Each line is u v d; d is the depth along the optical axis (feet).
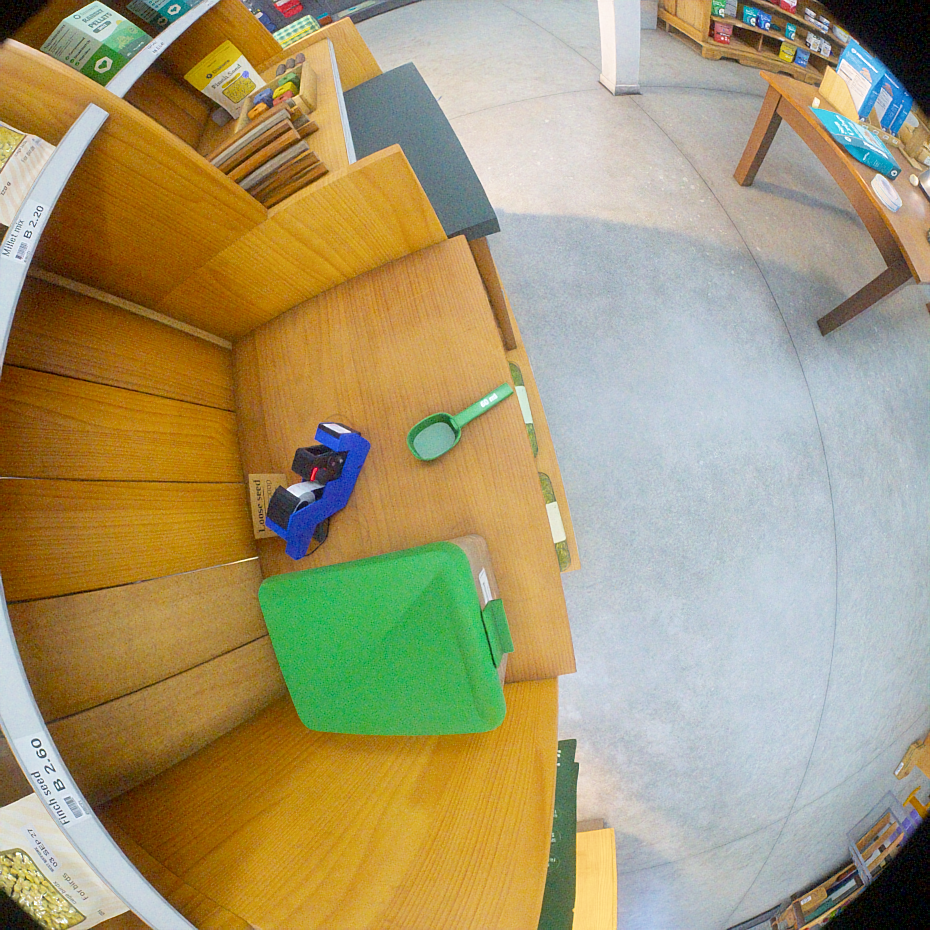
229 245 1.394
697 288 3.711
